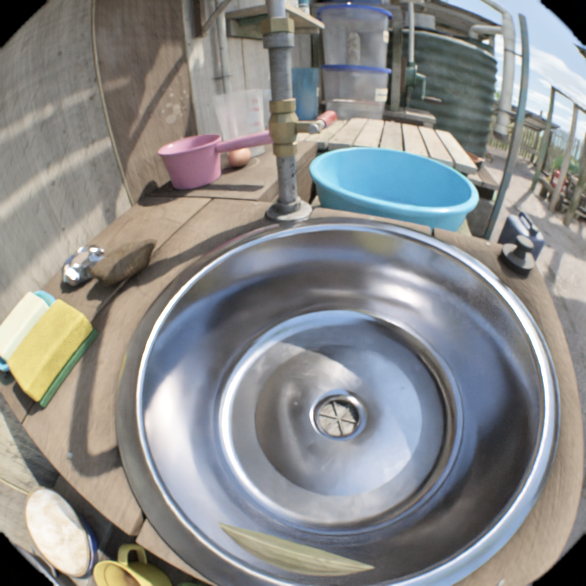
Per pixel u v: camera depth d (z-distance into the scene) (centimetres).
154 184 50.6
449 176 51.9
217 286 31.4
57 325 20.0
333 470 26.9
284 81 24.8
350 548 16.7
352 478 25.9
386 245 34.3
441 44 108.7
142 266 29.0
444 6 147.3
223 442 28.7
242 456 28.0
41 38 12.6
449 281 30.7
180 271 29.9
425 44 112.8
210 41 48.6
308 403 33.5
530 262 26.6
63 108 25.2
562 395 15.5
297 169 56.5
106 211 40.9
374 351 38.1
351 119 94.1
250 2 53.7
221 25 45.4
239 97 69.7
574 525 31.5
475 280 27.4
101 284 29.2
